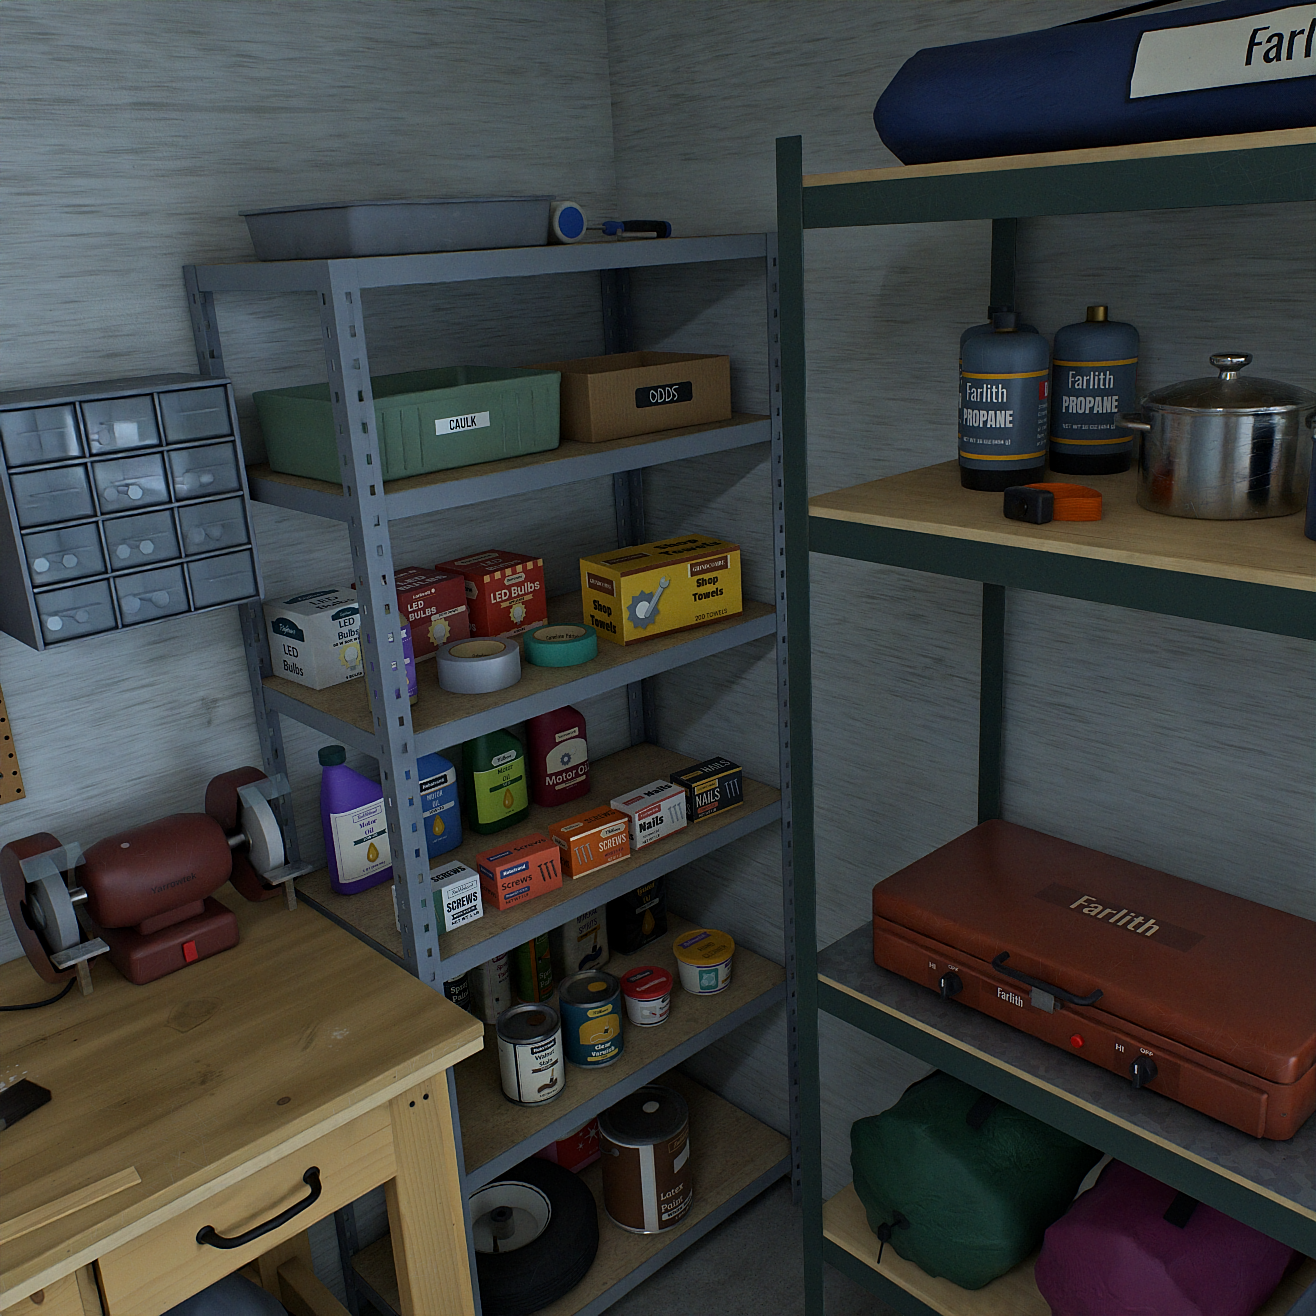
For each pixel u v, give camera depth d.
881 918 1.690
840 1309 2.289
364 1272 2.271
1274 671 1.628
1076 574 1.279
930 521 1.400
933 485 1.585
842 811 2.244
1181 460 1.332
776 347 2.039
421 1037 1.579
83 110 1.671
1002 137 1.261
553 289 2.222
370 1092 1.504
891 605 2.050
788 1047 2.422
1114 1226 1.545
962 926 1.594
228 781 1.811
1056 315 1.723
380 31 1.923
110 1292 1.371
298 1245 2.171
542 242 1.779
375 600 1.633
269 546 1.957
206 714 1.940
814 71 1.908
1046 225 1.702
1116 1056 1.456
